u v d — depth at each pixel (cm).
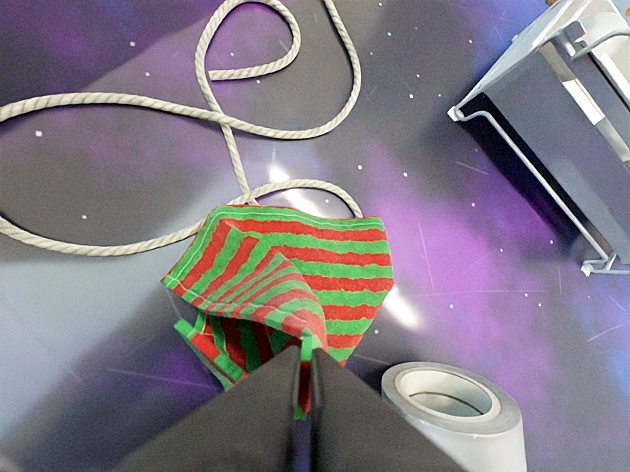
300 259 22.4
